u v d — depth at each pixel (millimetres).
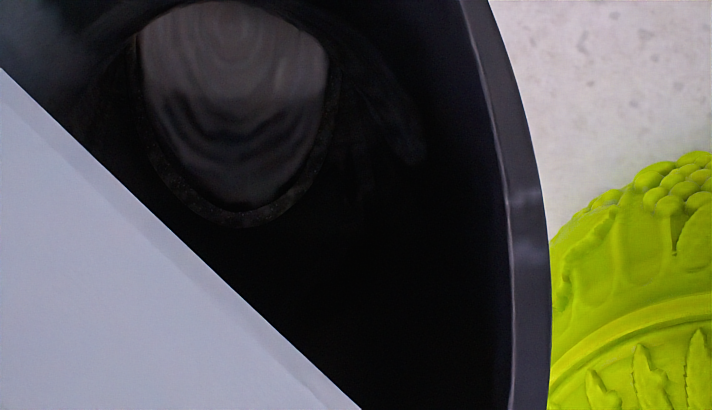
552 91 339
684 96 331
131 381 56
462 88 101
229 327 66
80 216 63
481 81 94
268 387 64
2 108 65
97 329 57
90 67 146
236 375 63
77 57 136
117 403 54
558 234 331
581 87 336
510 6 329
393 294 171
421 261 150
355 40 127
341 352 187
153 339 60
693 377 282
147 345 59
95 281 60
